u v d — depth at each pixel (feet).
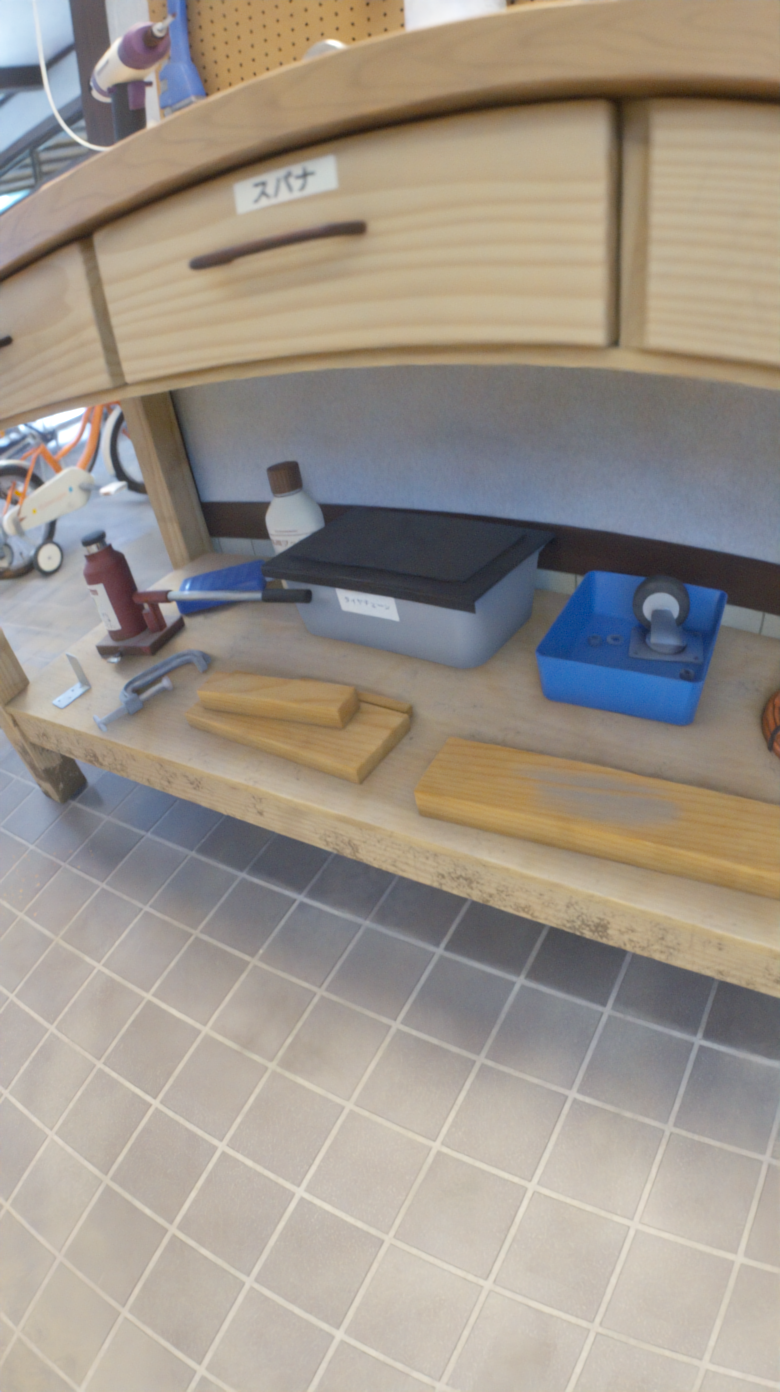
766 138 0.570
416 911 2.988
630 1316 1.913
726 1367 1.787
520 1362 1.819
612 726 2.587
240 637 3.146
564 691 2.620
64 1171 2.142
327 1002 2.688
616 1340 1.863
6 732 3.127
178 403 3.276
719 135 0.588
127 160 0.686
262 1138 2.301
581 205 0.729
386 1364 1.802
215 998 2.690
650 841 2.036
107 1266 1.923
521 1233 2.103
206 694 2.547
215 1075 2.460
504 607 2.797
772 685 2.771
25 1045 2.491
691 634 2.990
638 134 0.649
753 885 2.019
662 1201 2.166
